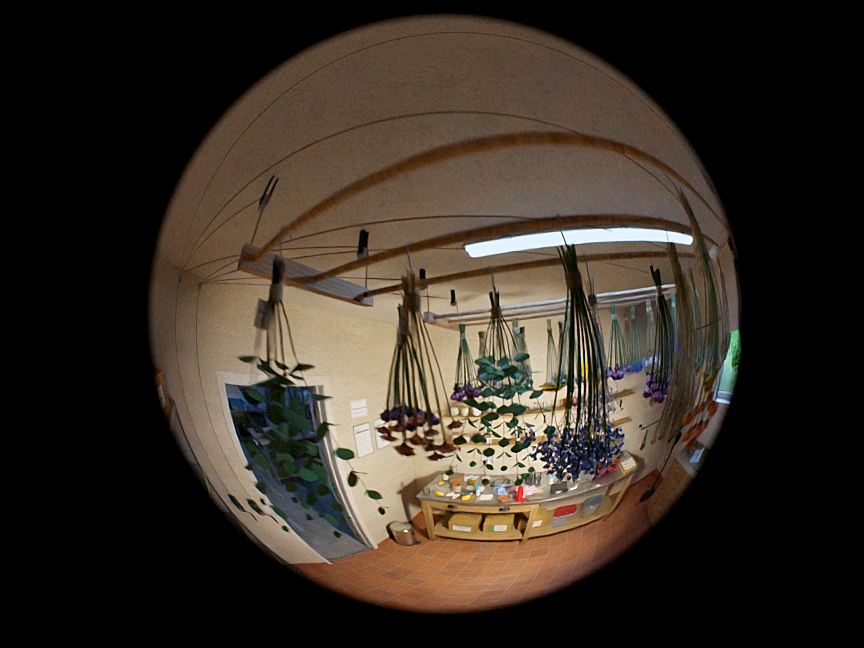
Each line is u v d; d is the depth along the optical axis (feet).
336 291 1.689
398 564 2.889
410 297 1.153
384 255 1.271
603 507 3.606
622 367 2.218
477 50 0.308
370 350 7.052
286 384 0.769
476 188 1.717
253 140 0.513
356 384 6.203
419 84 0.663
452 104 0.854
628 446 5.012
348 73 0.395
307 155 1.031
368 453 5.904
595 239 2.067
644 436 4.485
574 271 0.894
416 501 7.435
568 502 5.388
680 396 0.502
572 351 0.956
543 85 0.545
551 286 4.658
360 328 6.753
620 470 3.819
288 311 4.369
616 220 0.841
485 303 5.940
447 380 8.056
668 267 2.995
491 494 5.374
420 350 1.125
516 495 4.890
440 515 7.135
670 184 0.751
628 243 2.420
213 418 1.580
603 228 1.913
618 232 1.845
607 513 2.900
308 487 7.773
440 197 1.828
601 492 4.834
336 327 5.825
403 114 0.909
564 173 1.404
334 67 0.248
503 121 0.977
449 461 7.539
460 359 3.108
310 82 0.294
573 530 3.443
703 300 2.594
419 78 0.608
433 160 0.590
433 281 1.772
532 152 1.239
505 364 1.412
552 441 0.906
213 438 1.219
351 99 0.669
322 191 1.486
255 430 7.836
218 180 0.541
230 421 2.107
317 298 4.428
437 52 0.351
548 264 1.489
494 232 1.071
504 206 1.972
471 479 6.664
